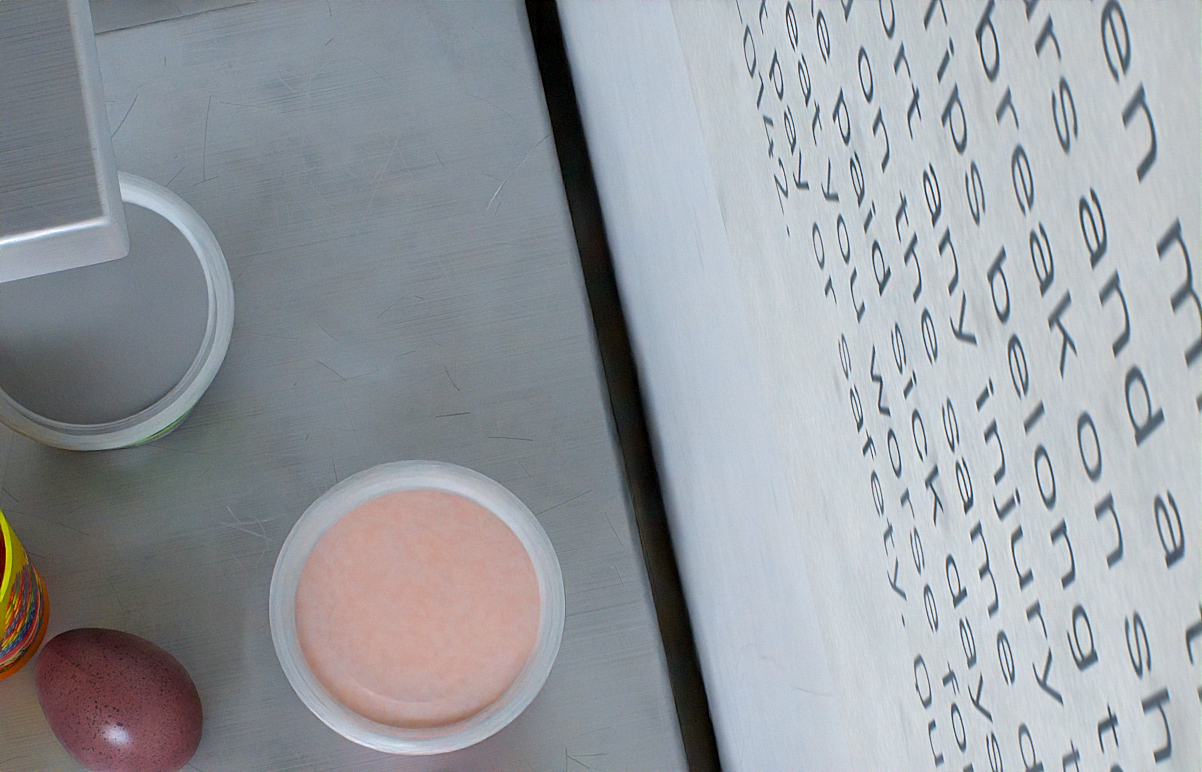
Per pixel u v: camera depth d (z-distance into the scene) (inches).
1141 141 13.24
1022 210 16.02
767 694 36.43
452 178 47.28
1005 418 17.64
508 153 47.37
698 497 40.67
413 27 47.91
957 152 17.49
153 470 46.24
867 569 24.77
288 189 47.29
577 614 45.58
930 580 21.62
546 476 46.11
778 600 33.07
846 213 22.11
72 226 26.61
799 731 33.55
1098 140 14.02
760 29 24.59
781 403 28.20
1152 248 13.43
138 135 47.55
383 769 45.07
